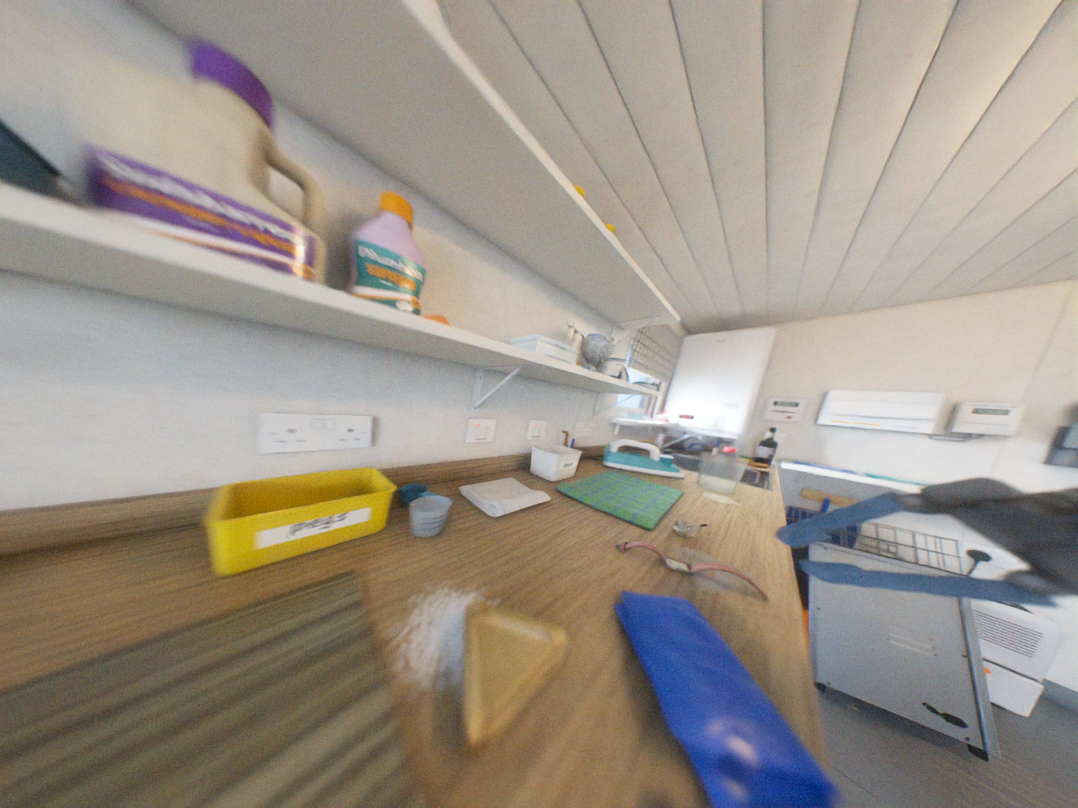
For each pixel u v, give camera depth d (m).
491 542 0.366
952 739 0.745
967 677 0.727
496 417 0.681
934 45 0.384
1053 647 0.786
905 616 0.808
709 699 0.174
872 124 0.487
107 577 0.241
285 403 0.382
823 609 0.868
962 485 0.207
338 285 0.395
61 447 0.268
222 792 0.124
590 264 0.603
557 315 0.761
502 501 0.450
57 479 0.270
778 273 0.979
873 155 0.541
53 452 0.265
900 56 0.397
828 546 0.925
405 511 0.431
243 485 0.331
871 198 0.642
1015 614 0.829
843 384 1.268
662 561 0.364
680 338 1.479
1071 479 0.887
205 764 0.133
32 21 0.217
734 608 0.287
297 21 0.243
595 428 1.084
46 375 0.254
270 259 0.264
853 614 0.843
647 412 1.590
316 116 0.329
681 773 0.149
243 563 0.260
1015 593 0.173
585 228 0.483
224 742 0.141
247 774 0.131
